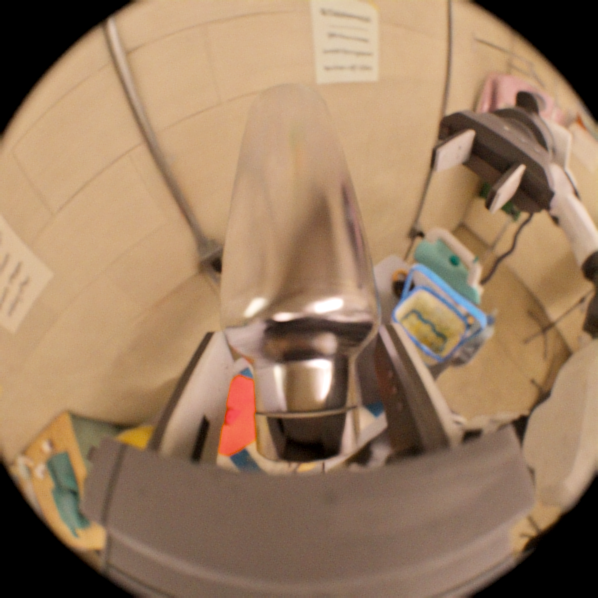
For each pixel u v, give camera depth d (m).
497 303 1.561
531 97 0.092
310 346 0.084
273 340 0.083
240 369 0.636
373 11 0.239
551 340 1.299
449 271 0.659
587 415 0.104
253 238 0.091
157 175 0.387
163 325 0.703
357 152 0.659
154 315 0.649
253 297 0.083
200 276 0.669
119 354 0.644
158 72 0.219
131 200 0.384
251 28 0.226
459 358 1.259
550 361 1.216
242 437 0.542
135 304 0.573
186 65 0.239
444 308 0.568
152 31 0.132
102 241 0.392
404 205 1.078
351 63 0.386
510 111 0.115
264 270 0.084
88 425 0.677
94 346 0.545
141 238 0.462
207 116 0.355
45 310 0.350
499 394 1.225
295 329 0.080
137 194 0.385
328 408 0.081
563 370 0.210
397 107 0.576
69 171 0.236
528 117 0.099
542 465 0.155
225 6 0.153
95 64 0.115
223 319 0.093
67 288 0.381
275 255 0.085
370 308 0.089
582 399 0.129
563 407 0.173
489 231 1.736
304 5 0.202
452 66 0.472
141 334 0.661
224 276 0.100
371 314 0.090
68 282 0.375
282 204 0.092
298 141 0.108
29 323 0.317
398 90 0.516
